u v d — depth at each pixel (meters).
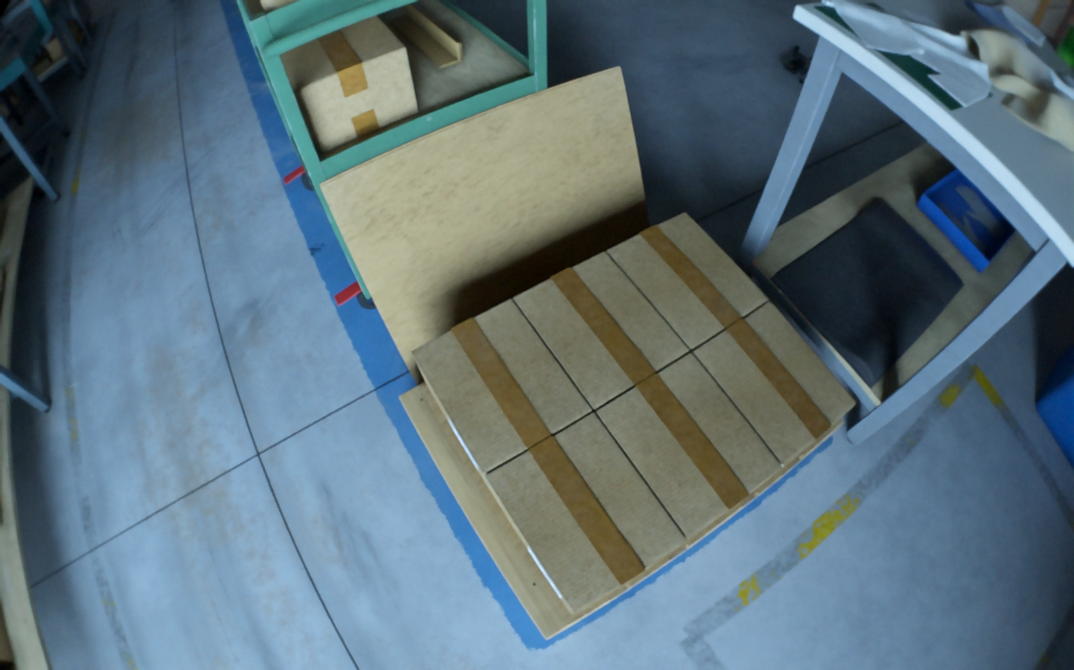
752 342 1.036
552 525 0.878
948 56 0.683
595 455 0.936
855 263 1.270
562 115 1.132
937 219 1.331
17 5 2.001
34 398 1.218
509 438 0.953
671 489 0.903
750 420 0.960
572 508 0.890
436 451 1.113
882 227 1.324
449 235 1.150
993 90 0.654
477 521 1.042
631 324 1.060
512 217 1.202
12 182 1.811
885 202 1.388
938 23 0.772
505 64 1.109
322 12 0.694
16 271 1.362
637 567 0.838
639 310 1.076
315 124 0.915
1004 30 0.686
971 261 1.275
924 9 0.802
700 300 1.084
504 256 1.241
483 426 0.964
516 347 1.039
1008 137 0.583
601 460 0.931
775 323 1.059
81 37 2.475
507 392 0.993
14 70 1.524
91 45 2.697
